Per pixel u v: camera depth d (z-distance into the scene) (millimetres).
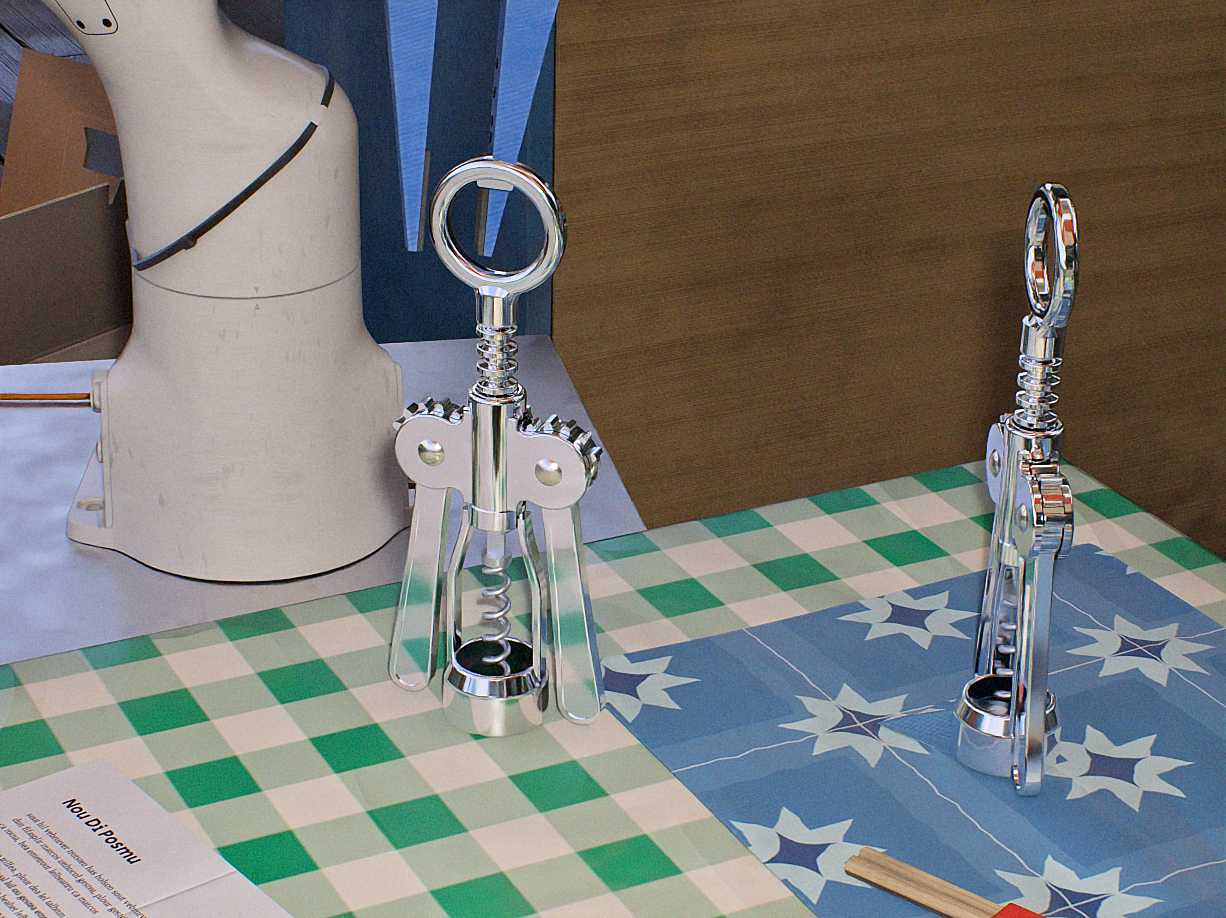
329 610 969
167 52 1180
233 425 1257
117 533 1301
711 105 1963
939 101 2058
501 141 834
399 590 985
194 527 1274
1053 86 2105
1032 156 2122
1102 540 1038
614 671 928
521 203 1930
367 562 1299
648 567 1007
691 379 2049
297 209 1225
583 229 1952
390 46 823
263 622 960
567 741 888
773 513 1053
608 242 1966
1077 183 2154
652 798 856
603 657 942
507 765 873
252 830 834
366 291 2244
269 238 1224
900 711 906
